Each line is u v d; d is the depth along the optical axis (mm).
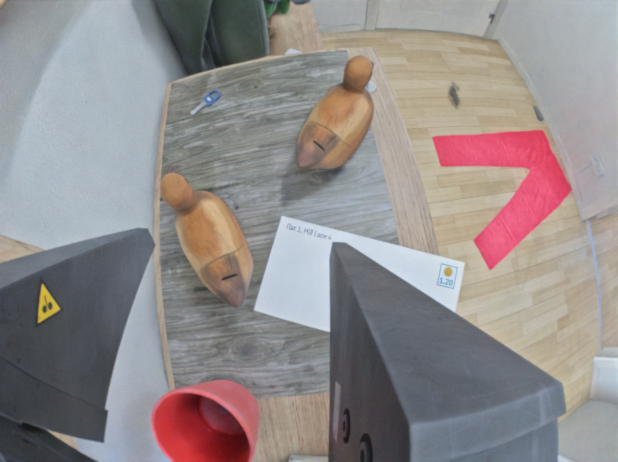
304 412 293
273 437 286
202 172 372
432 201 1302
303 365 307
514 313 1139
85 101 234
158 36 405
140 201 358
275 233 346
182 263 344
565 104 1146
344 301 72
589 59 773
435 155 1358
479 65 1510
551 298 1132
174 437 226
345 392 58
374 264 83
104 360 73
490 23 1417
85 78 227
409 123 1410
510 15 1293
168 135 393
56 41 160
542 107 1376
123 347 262
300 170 364
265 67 412
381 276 72
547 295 1139
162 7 346
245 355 313
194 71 498
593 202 1085
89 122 245
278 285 329
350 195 352
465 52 1542
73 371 56
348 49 415
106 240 83
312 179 360
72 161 219
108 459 160
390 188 352
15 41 100
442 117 1412
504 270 1196
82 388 58
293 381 303
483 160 1333
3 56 92
